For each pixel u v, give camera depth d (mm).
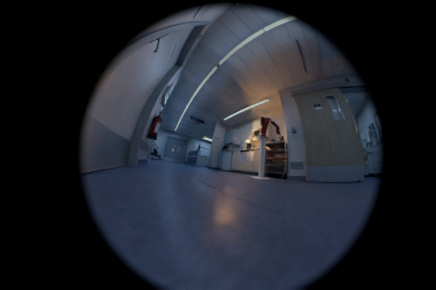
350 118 496
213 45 805
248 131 3764
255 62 1172
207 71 1506
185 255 73
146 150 1068
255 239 141
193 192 449
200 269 53
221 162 3853
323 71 633
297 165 1367
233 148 4289
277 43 578
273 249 99
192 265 57
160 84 789
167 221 152
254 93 2201
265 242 126
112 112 178
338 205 171
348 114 518
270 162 2784
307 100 1206
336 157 769
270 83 1688
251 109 3045
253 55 1002
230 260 81
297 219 197
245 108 2982
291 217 219
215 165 4032
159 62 400
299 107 1365
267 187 795
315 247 59
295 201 369
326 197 314
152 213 153
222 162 3799
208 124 4708
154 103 795
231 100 2670
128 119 427
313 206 258
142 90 454
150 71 376
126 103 301
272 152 2117
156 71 482
